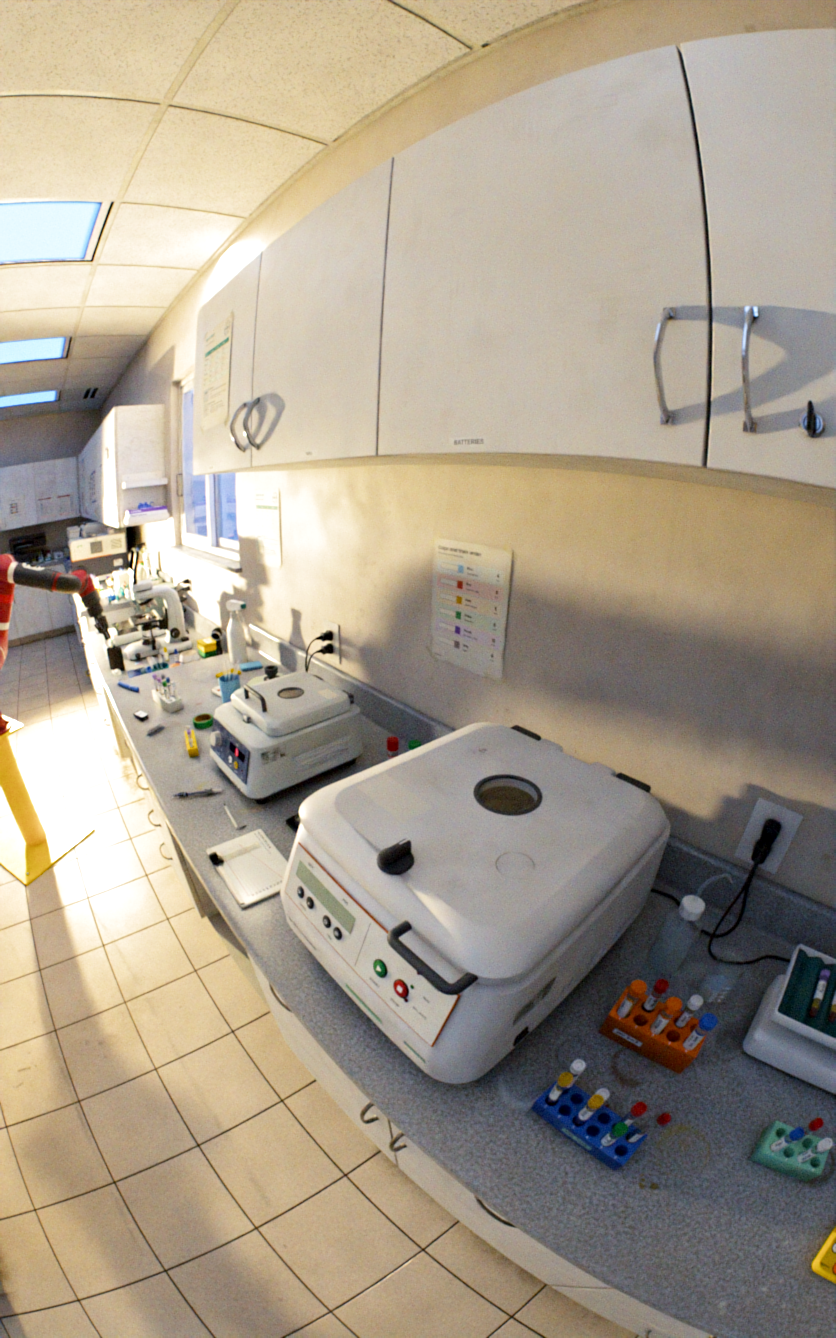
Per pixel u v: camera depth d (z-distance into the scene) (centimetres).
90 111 45.8
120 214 102.6
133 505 248.2
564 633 88.5
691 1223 25.4
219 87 54.2
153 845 197.2
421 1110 43.7
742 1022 51.3
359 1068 48.8
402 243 50.7
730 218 25.2
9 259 101.4
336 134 84.8
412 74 59.9
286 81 57.7
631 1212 28.6
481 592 100.4
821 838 59.7
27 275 119.2
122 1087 90.8
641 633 77.3
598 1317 38.7
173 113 59.3
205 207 115.0
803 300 24.4
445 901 46.6
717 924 64.8
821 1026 38.5
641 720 80.9
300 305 69.9
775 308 26.3
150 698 144.6
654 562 72.5
